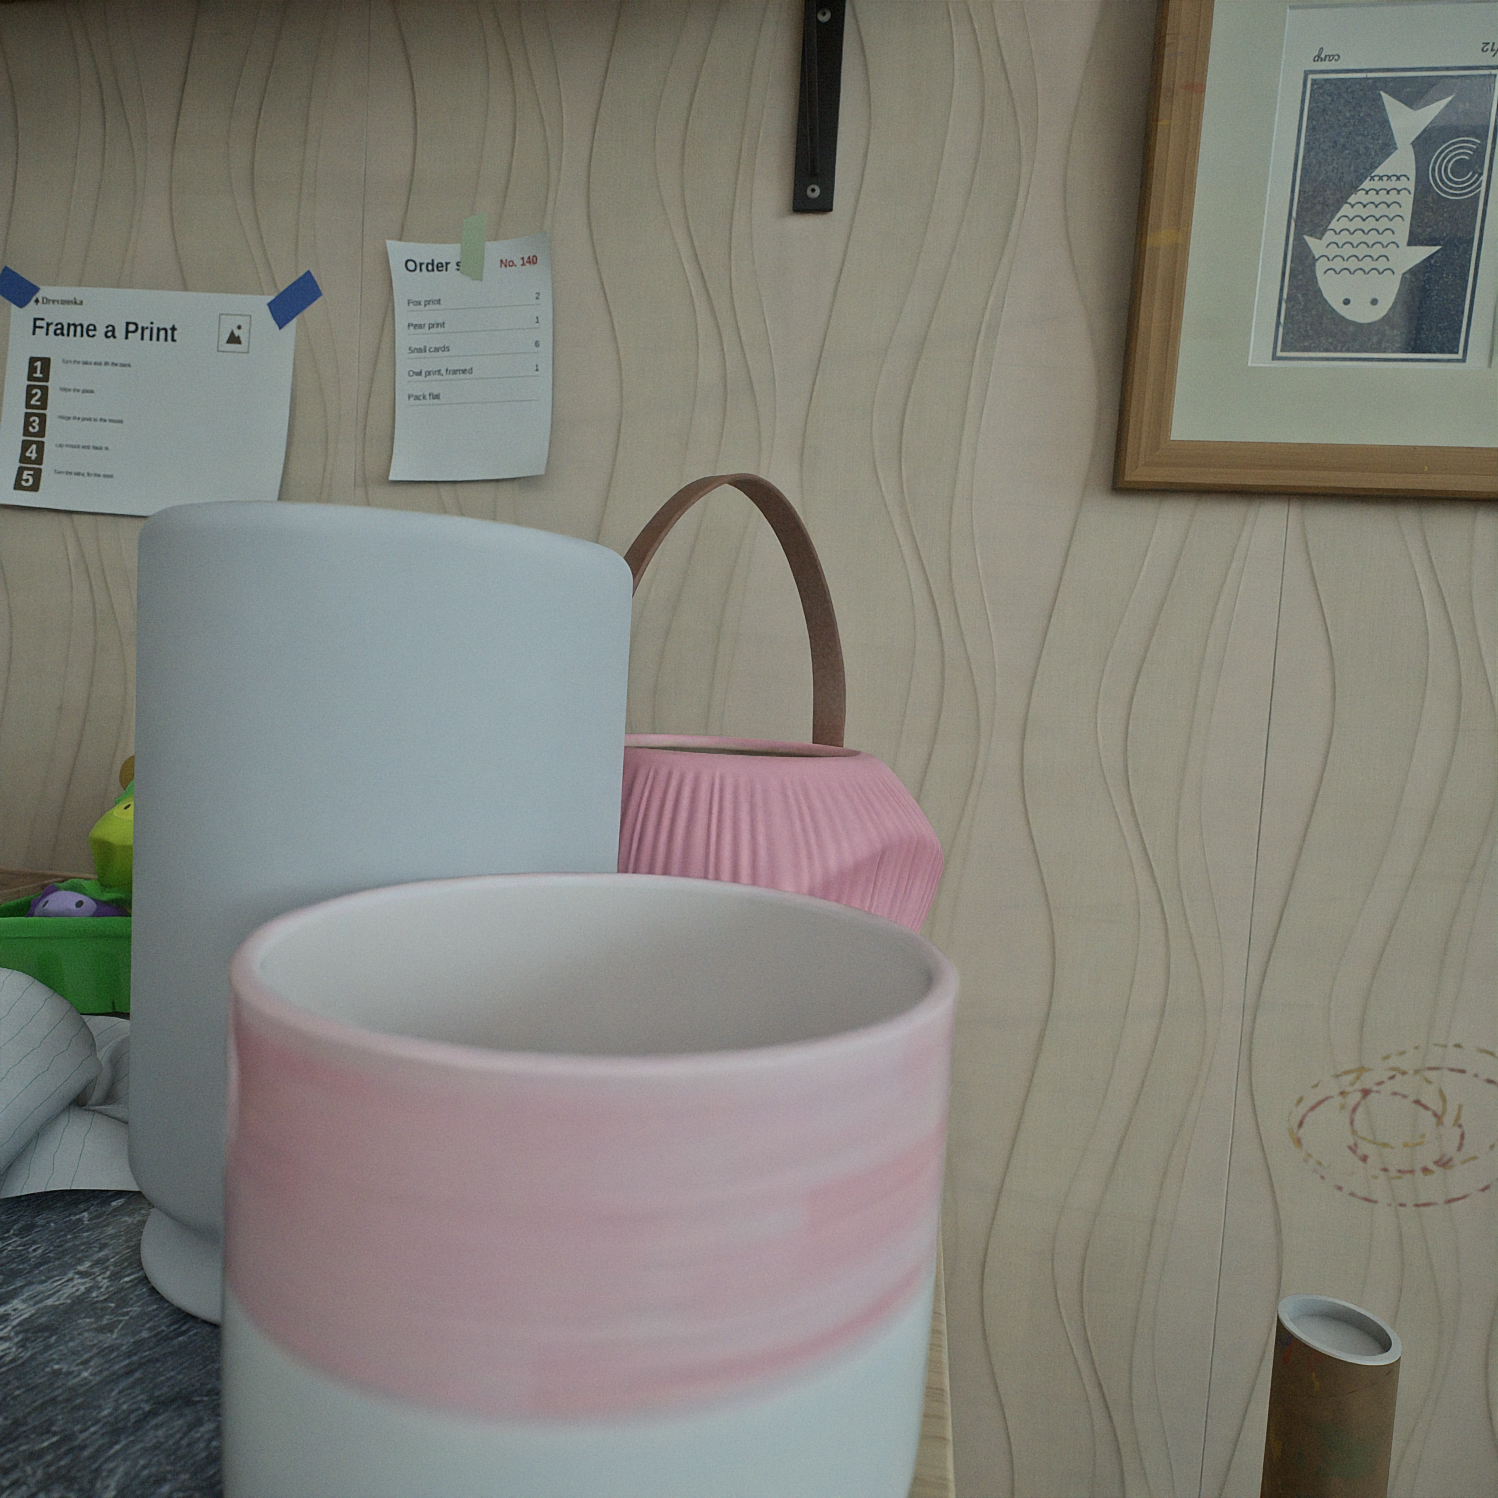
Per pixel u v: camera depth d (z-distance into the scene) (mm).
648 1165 145
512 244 645
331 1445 153
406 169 655
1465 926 585
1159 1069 615
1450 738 581
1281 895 599
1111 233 594
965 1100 633
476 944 263
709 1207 148
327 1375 153
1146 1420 627
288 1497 158
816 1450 162
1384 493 563
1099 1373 630
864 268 616
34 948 485
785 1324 155
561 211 641
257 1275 162
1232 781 600
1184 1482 625
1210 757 601
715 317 630
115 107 683
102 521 700
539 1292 144
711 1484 152
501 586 266
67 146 689
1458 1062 589
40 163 693
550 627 278
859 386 620
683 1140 146
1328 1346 494
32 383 700
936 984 192
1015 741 617
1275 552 589
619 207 636
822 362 622
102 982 495
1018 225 601
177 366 685
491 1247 144
